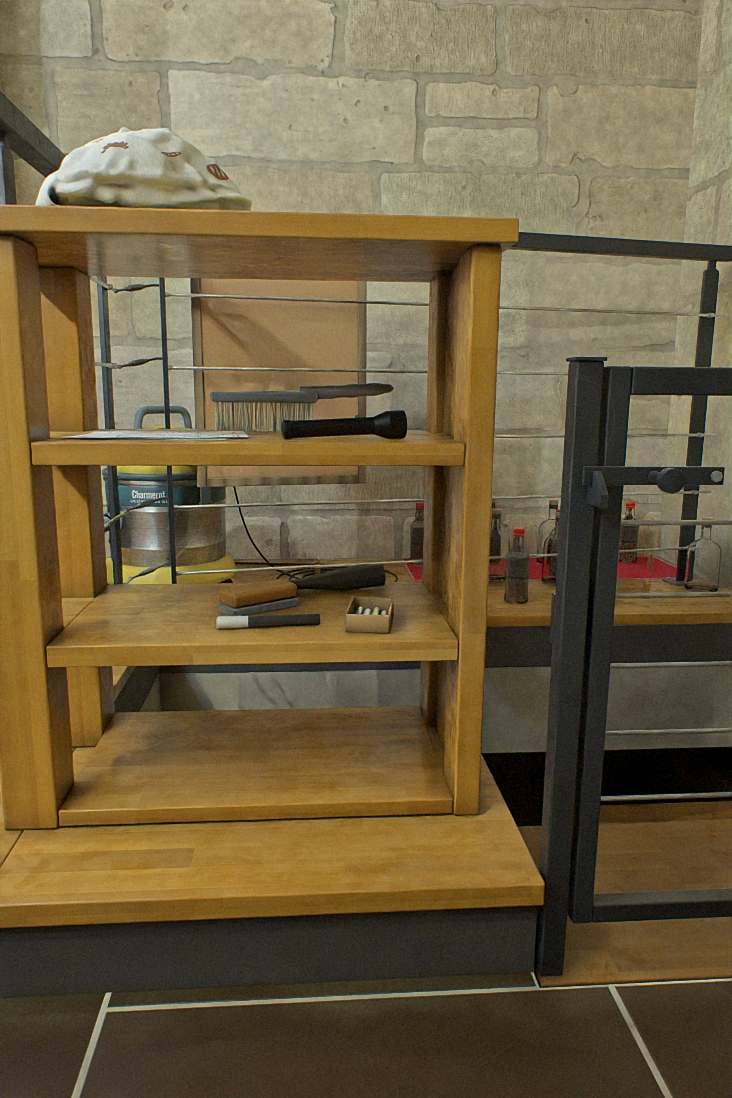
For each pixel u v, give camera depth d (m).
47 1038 0.879
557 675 0.902
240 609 1.125
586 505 0.861
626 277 2.617
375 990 0.954
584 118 2.510
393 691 2.064
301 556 2.721
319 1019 0.909
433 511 1.243
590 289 2.617
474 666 1.038
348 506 2.699
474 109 2.478
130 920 0.902
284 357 1.999
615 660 2.094
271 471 2.038
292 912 0.916
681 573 2.410
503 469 2.714
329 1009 0.924
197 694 2.025
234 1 2.367
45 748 1.015
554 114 2.502
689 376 0.844
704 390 0.849
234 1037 0.883
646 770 2.922
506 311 2.612
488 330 0.954
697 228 2.521
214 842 1.012
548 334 2.636
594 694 0.909
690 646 2.103
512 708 2.099
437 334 1.190
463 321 0.989
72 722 1.266
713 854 1.242
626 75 2.496
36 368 0.966
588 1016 0.917
